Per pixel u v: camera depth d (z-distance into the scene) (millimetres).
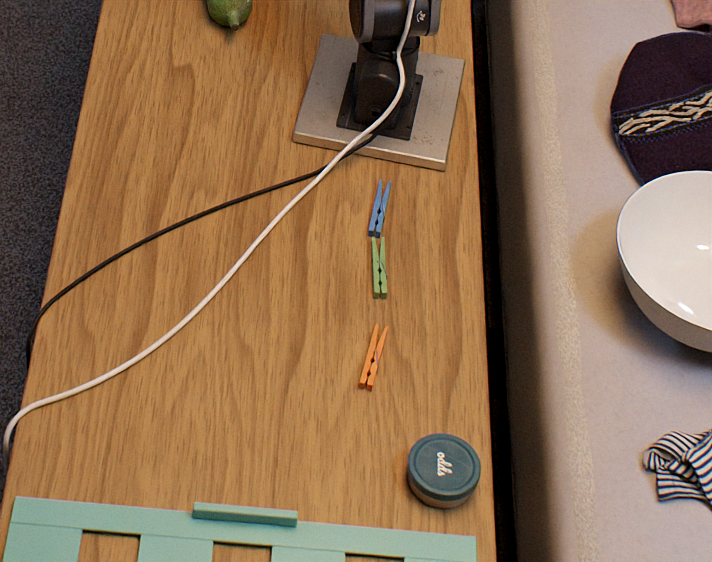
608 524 1637
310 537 1426
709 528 1640
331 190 1732
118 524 1427
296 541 1423
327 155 1769
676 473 1666
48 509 1435
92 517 1431
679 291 1846
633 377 1770
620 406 1741
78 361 1558
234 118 1803
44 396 1528
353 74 1832
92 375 1547
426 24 1716
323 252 1670
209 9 1891
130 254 1656
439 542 1428
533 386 1828
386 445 1506
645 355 1792
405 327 1605
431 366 1572
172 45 1884
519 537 1837
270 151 1769
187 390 1540
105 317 1597
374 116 1756
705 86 1998
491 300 2582
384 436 1513
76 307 1604
